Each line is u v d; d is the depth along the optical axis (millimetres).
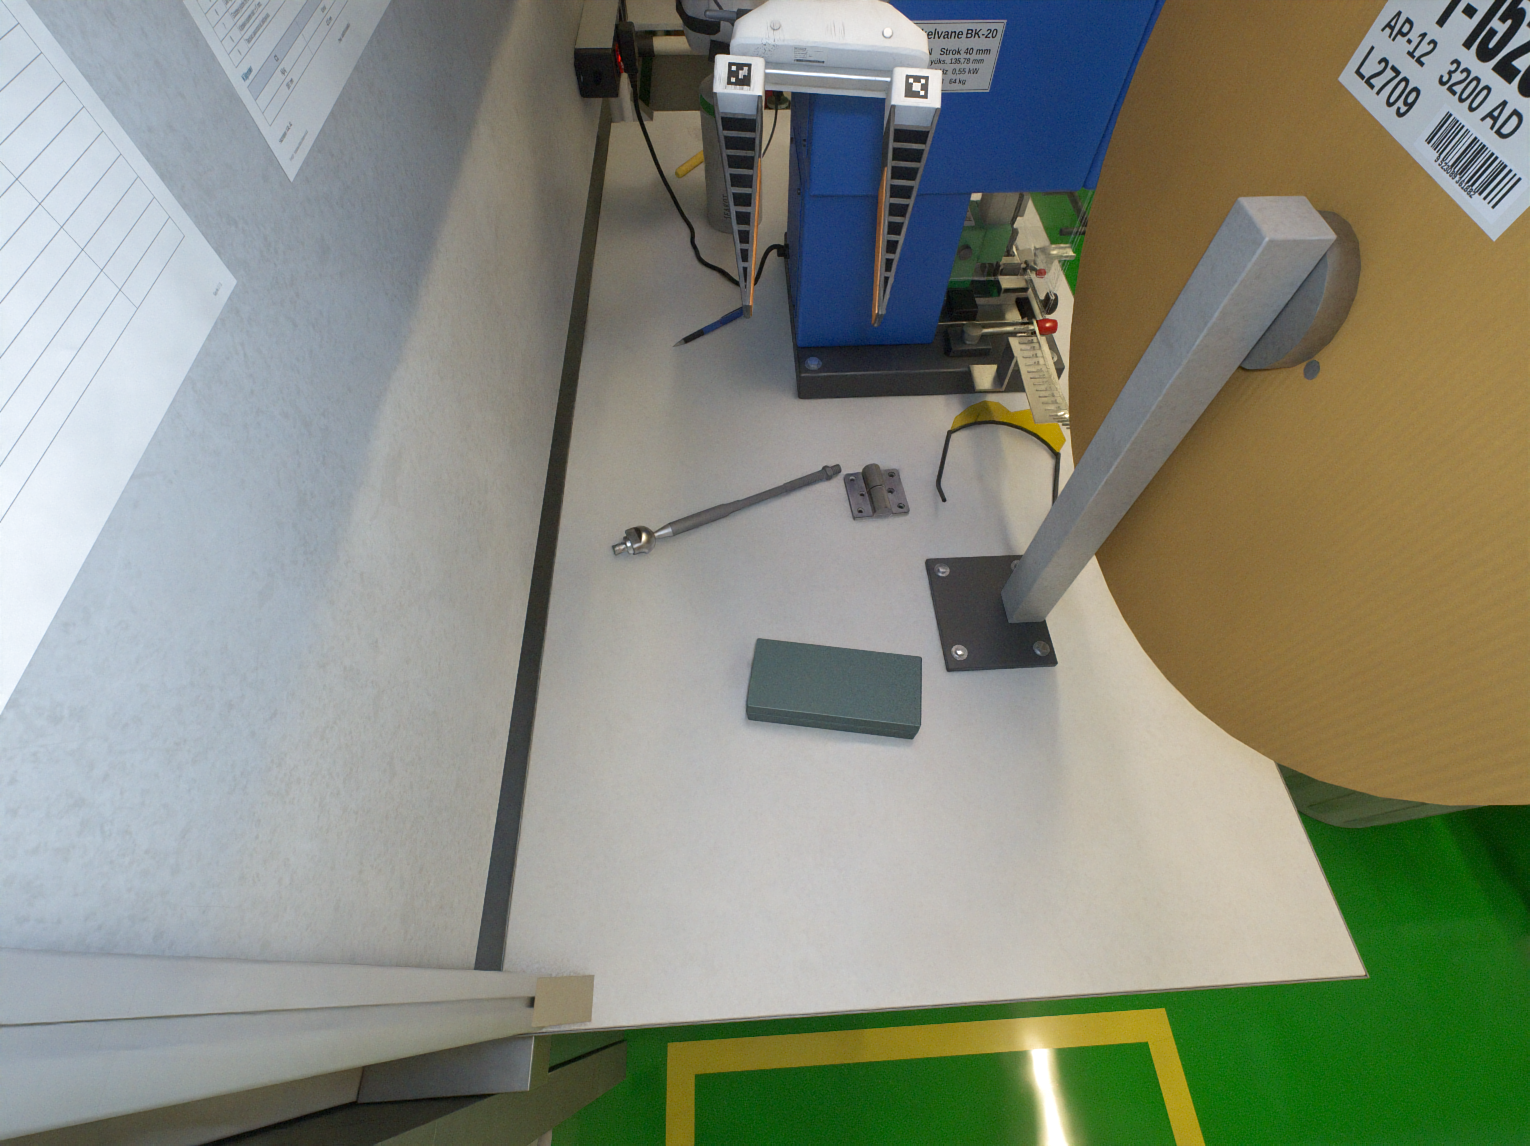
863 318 889
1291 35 417
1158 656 581
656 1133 1204
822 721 679
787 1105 1226
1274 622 451
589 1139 1198
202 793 244
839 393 933
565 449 1045
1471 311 322
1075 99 641
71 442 201
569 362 1142
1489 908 1408
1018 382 934
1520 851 1467
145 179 230
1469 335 323
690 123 1313
